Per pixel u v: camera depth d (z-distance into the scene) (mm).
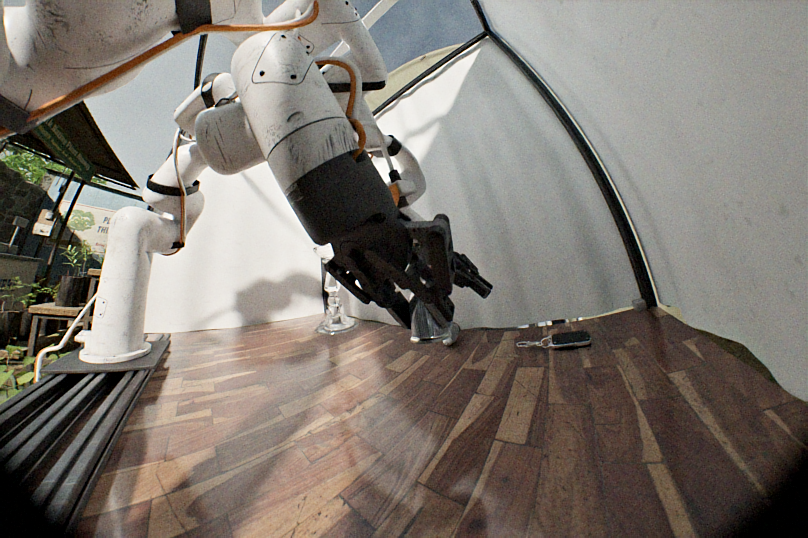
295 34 165
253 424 110
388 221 122
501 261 404
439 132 628
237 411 123
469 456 81
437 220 121
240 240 618
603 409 74
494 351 260
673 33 63
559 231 336
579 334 196
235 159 143
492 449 82
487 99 535
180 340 273
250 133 147
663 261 161
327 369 269
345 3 170
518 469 57
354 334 467
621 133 197
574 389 114
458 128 590
